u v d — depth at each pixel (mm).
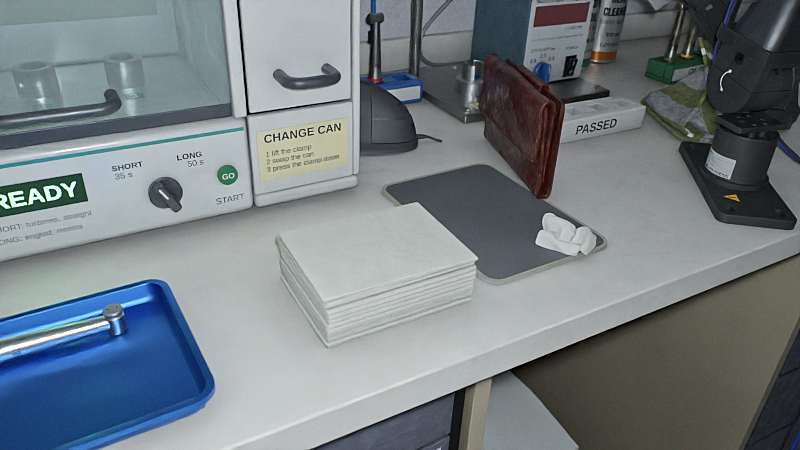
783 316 914
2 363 426
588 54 1051
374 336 470
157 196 545
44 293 497
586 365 1323
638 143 805
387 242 497
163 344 449
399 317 480
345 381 429
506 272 542
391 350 458
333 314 443
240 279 523
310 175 620
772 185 717
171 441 381
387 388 426
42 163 494
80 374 421
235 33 521
